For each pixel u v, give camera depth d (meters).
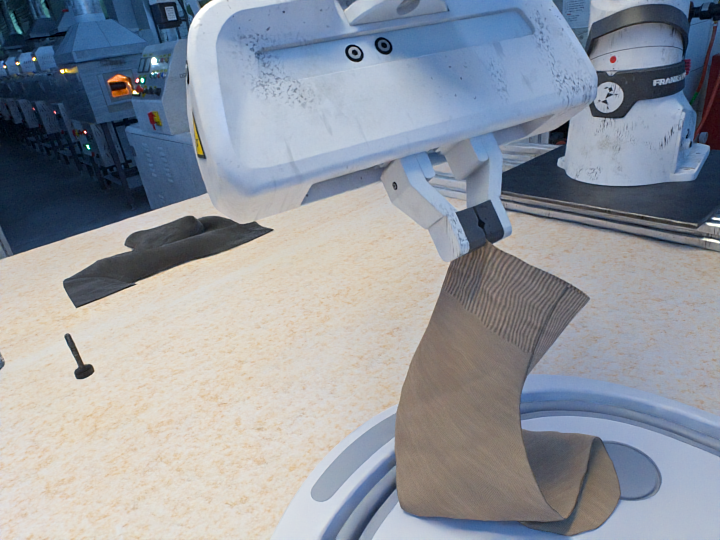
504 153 0.953
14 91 6.599
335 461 0.304
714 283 0.481
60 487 0.358
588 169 0.670
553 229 0.642
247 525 0.310
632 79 0.597
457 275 0.234
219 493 0.335
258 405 0.410
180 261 0.700
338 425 0.377
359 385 0.416
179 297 0.610
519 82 0.229
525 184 0.703
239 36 0.183
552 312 0.224
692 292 0.473
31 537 0.323
